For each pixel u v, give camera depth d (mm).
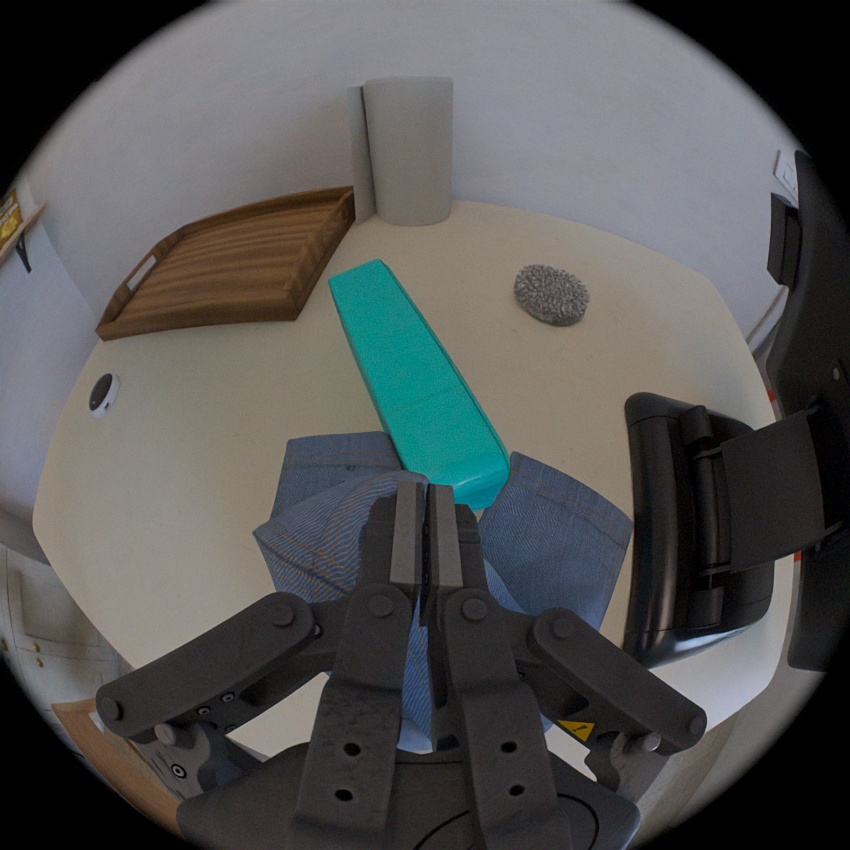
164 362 276
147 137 219
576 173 331
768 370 172
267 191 432
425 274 314
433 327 276
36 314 398
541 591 160
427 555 74
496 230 365
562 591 158
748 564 99
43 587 292
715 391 244
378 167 300
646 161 253
